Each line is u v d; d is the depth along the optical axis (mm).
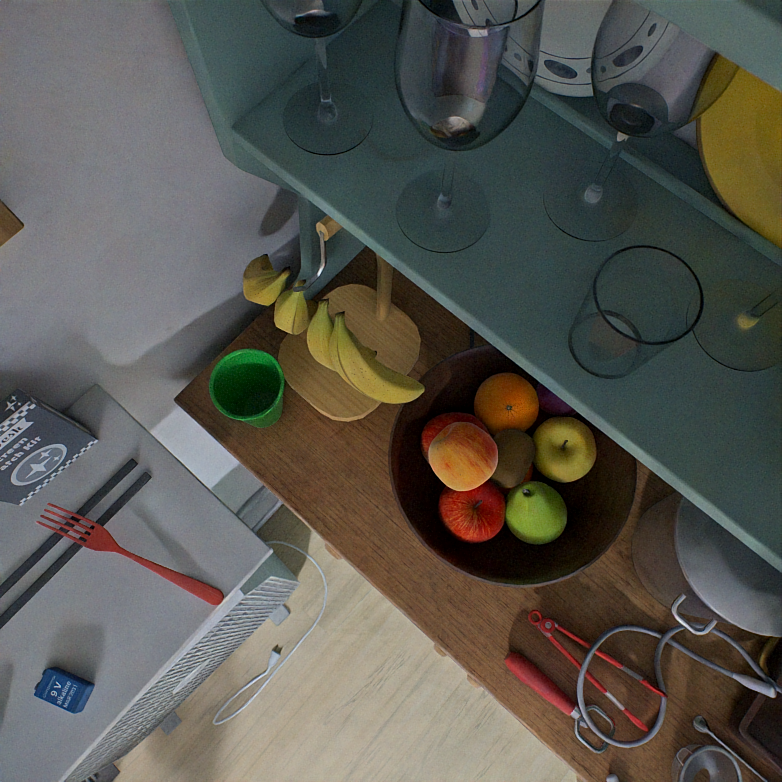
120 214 576
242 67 488
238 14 451
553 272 482
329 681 1562
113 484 677
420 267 483
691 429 446
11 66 413
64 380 671
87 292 610
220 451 1166
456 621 756
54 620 641
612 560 778
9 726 612
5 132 440
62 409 702
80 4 422
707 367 460
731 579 602
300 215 739
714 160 473
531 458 722
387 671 1569
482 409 752
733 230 489
